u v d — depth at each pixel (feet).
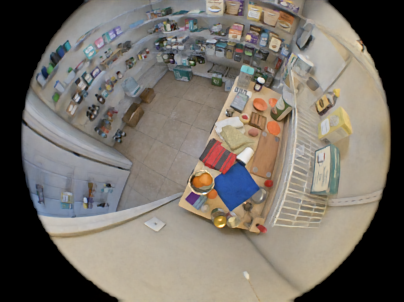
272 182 2.042
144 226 1.095
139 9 2.375
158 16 3.137
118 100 5.068
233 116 2.857
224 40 4.339
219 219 1.577
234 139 2.424
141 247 0.665
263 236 1.469
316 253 0.299
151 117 6.418
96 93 3.494
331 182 0.493
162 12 2.852
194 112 6.455
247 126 2.755
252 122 2.690
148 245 0.757
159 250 0.759
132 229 0.883
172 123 6.232
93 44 1.872
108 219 0.733
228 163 2.274
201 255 0.929
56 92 1.260
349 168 0.502
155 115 6.458
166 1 2.502
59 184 1.178
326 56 0.926
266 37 2.764
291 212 1.219
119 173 4.396
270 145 2.522
